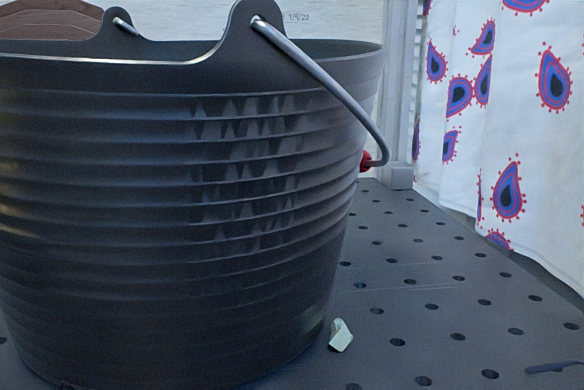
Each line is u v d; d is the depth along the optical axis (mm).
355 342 447
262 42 278
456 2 725
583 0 519
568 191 546
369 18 1215
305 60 284
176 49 577
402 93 861
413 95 1117
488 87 687
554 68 562
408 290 536
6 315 383
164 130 282
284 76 292
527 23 586
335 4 1194
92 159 286
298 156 323
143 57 571
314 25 1198
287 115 305
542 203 594
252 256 334
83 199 297
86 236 307
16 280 343
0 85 276
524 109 599
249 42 275
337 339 429
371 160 462
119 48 560
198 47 578
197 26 1155
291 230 345
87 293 325
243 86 284
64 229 307
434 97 838
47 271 325
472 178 741
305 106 311
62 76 266
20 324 367
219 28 1164
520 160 611
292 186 330
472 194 744
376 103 1274
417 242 656
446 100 821
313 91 310
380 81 881
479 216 685
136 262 314
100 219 301
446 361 424
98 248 310
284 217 336
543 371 401
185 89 274
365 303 510
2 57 267
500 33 623
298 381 397
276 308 366
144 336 337
